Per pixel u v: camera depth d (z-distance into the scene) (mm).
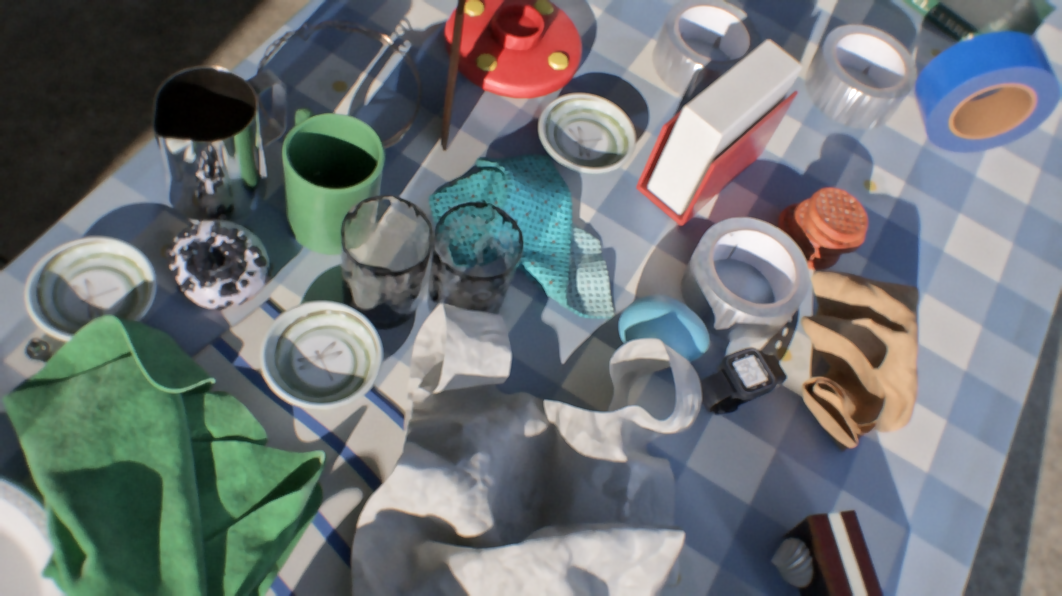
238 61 1947
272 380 790
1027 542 1722
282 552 746
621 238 956
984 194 1073
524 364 867
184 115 870
